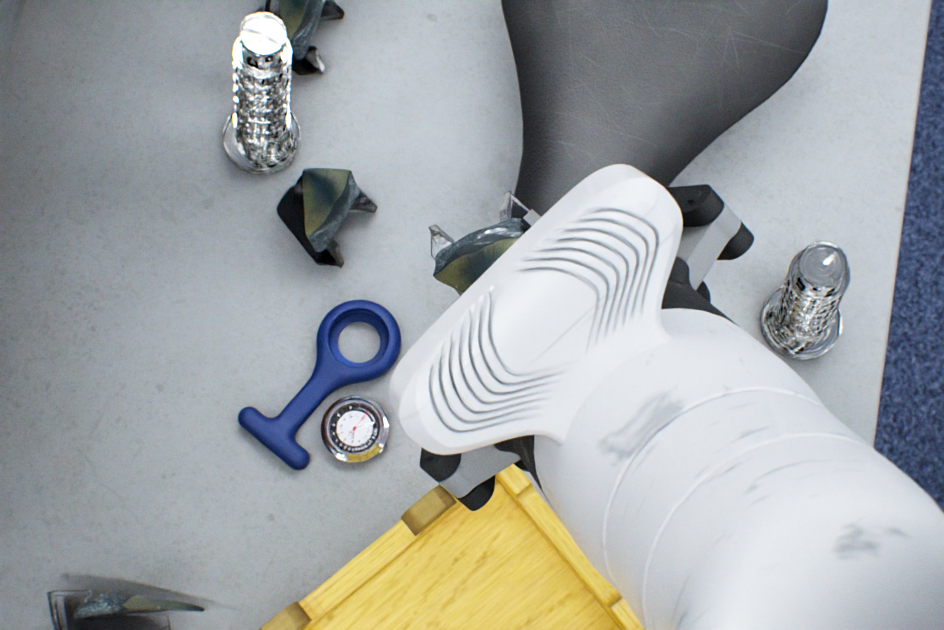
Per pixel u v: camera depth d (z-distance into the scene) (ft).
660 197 1.115
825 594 0.908
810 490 0.931
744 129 2.305
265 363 2.174
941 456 4.654
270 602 2.071
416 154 2.279
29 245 2.220
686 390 1.087
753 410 1.038
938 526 0.941
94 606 1.935
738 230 1.440
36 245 2.221
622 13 2.131
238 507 2.110
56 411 2.145
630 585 1.039
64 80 2.303
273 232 2.236
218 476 2.123
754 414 1.032
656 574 0.986
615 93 2.107
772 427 1.009
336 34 2.337
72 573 2.077
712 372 1.101
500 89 2.316
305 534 2.101
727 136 2.301
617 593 1.718
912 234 4.876
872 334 2.210
